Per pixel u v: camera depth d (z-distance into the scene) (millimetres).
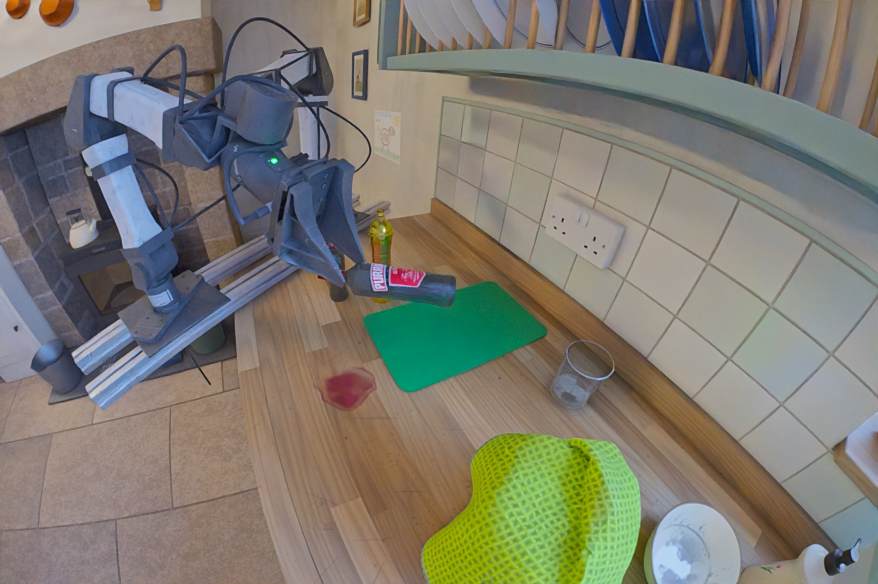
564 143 524
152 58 871
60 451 808
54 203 1114
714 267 348
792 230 238
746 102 134
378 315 611
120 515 723
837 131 86
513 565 169
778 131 122
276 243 308
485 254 817
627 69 203
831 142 92
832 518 162
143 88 258
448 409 457
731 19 119
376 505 329
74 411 1003
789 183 231
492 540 187
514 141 634
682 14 149
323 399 449
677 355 422
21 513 472
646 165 402
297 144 1873
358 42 1268
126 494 805
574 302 600
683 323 406
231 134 287
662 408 445
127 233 374
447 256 818
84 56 666
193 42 935
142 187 1445
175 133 268
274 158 299
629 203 448
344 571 257
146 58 855
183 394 1285
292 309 607
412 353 540
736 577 174
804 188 215
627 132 416
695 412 388
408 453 393
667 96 184
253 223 2024
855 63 103
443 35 398
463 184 844
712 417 373
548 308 659
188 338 491
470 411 456
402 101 1040
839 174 137
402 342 559
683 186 360
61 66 616
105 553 570
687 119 325
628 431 426
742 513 278
